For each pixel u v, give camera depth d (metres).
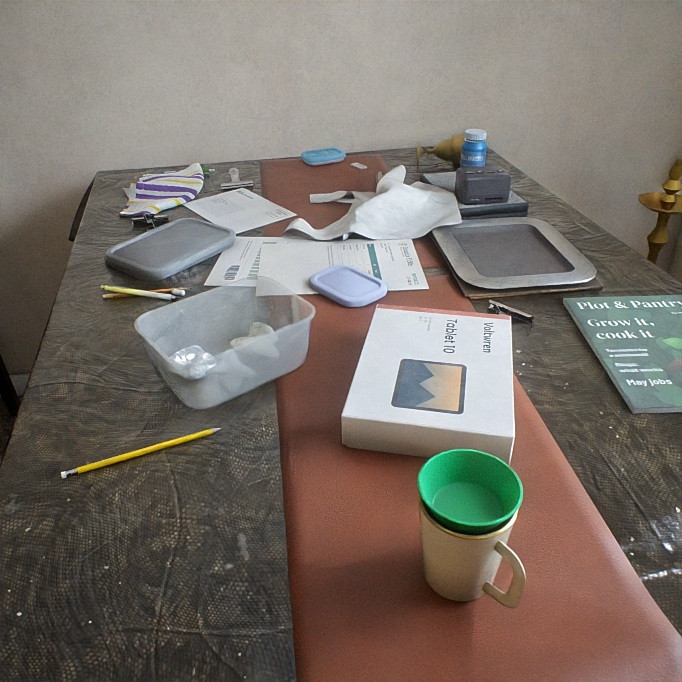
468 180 1.287
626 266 1.151
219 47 1.616
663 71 1.826
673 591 0.592
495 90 1.782
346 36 1.648
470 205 1.319
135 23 1.559
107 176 1.608
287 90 1.697
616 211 2.052
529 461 0.737
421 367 0.807
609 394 0.841
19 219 1.773
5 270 1.846
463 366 0.807
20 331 1.958
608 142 1.918
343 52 1.668
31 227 1.791
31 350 2.000
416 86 1.743
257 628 0.567
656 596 0.588
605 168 1.963
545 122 1.854
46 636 0.563
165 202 1.408
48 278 1.880
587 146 1.915
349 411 0.735
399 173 1.409
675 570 0.611
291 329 0.987
